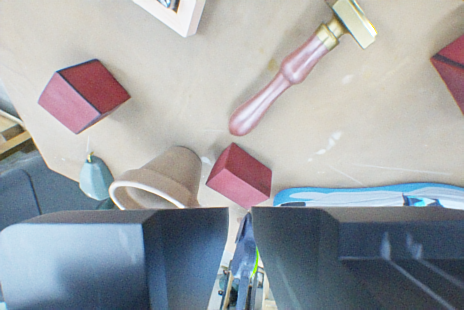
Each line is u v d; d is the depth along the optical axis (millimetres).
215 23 139
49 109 189
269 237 62
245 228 316
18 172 893
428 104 142
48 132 317
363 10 114
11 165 1017
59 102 177
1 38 197
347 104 158
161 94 199
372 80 140
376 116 159
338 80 146
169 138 249
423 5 105
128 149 293
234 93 177
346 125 172
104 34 166
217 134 222
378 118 160
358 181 220
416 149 172
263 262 72
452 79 114
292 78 125
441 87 132
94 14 155
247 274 260
